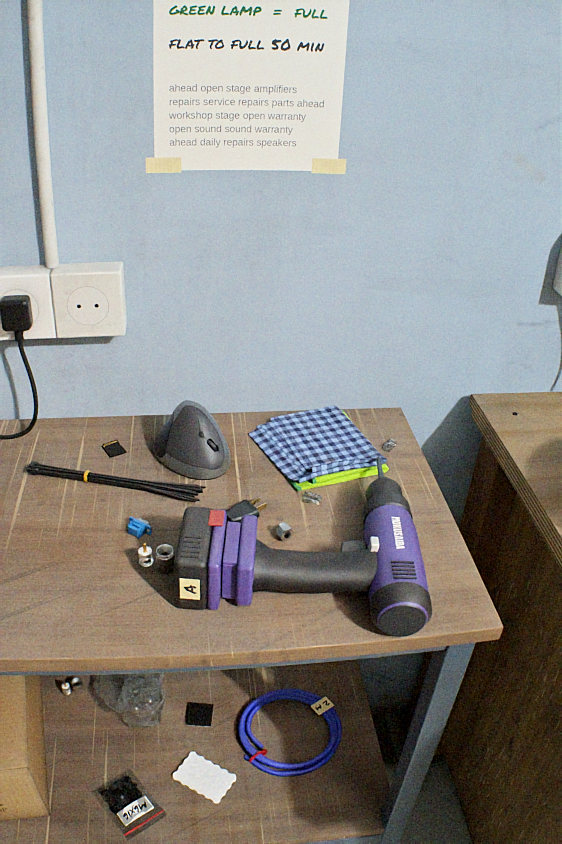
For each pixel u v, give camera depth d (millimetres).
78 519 786
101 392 961
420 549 718
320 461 890
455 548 778
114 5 695
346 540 783
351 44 755
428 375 1019
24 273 821
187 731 1103
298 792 1019
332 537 786
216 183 827
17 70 717
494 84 799
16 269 831
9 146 763
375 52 763
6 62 710
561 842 848
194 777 1024
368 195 861
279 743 1094
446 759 1326
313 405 1021
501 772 1062
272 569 676
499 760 1073
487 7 745
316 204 859
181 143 793
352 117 804
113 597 691
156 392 974
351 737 1109
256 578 671
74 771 1018
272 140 806
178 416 864
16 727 914
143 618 671
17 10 680
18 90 730
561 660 887
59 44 709
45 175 771
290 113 791
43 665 623
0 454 879
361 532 795
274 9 722
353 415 1001
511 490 1025
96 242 845
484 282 948
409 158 840
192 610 684
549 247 931
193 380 972
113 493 829
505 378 1041
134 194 820
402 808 921
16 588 689
